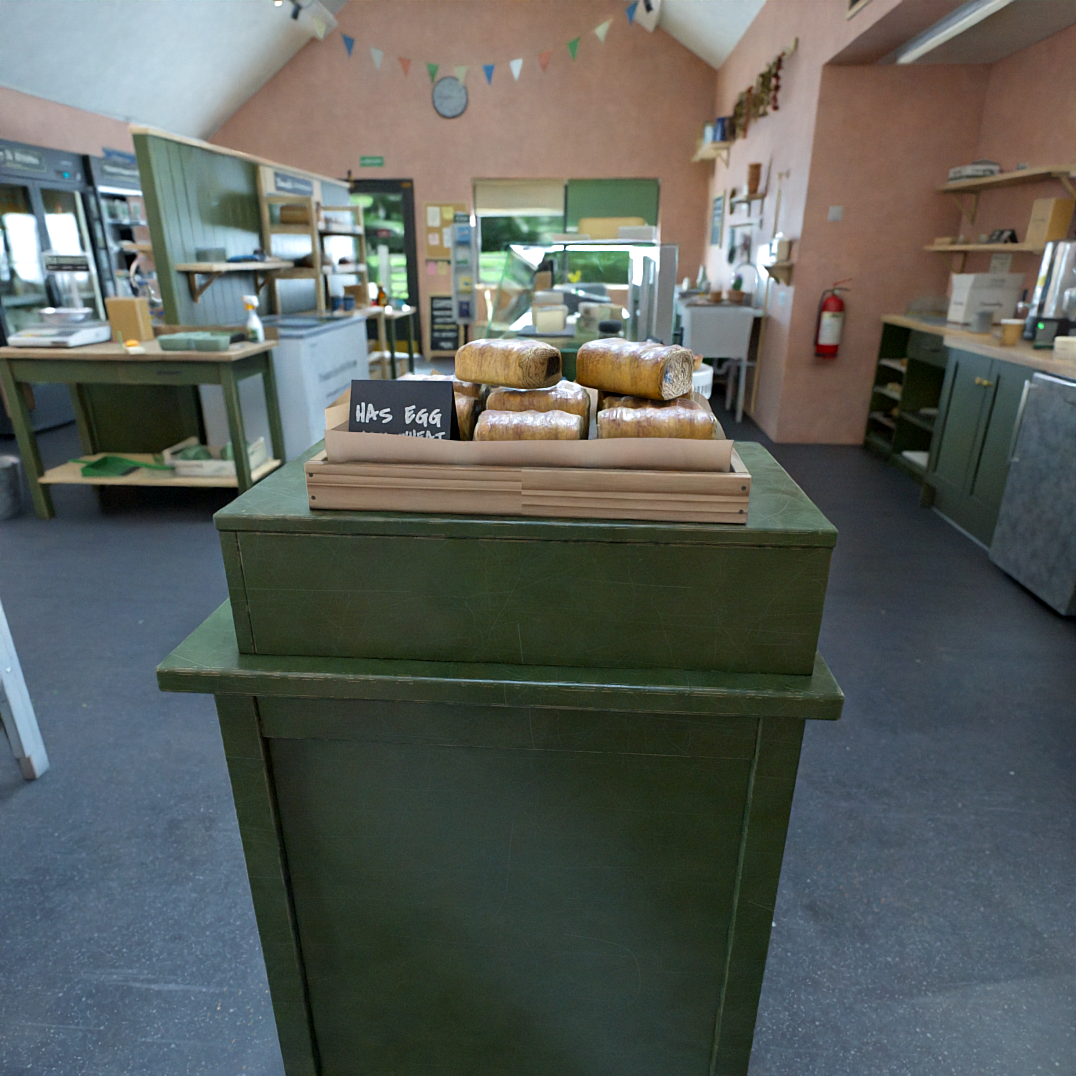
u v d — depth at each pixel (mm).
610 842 802
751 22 6462
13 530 3576
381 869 841
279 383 3961
